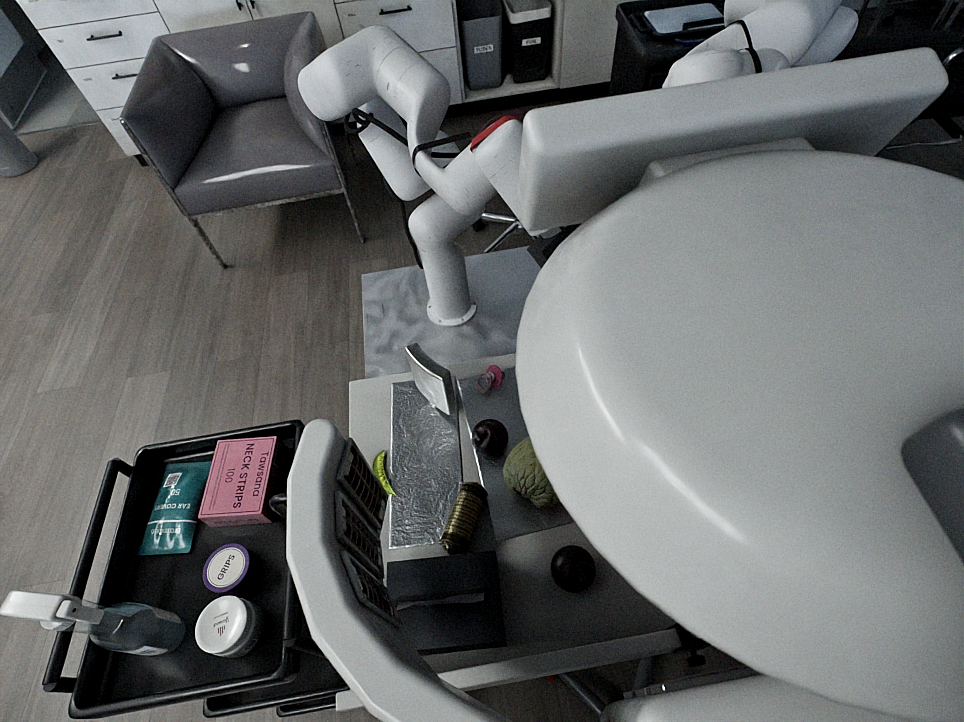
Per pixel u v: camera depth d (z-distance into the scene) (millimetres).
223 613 660
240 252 2392
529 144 345
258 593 726
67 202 2739
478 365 934
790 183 325
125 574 748
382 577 562
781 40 629
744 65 516
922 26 3136
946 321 247
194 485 813
